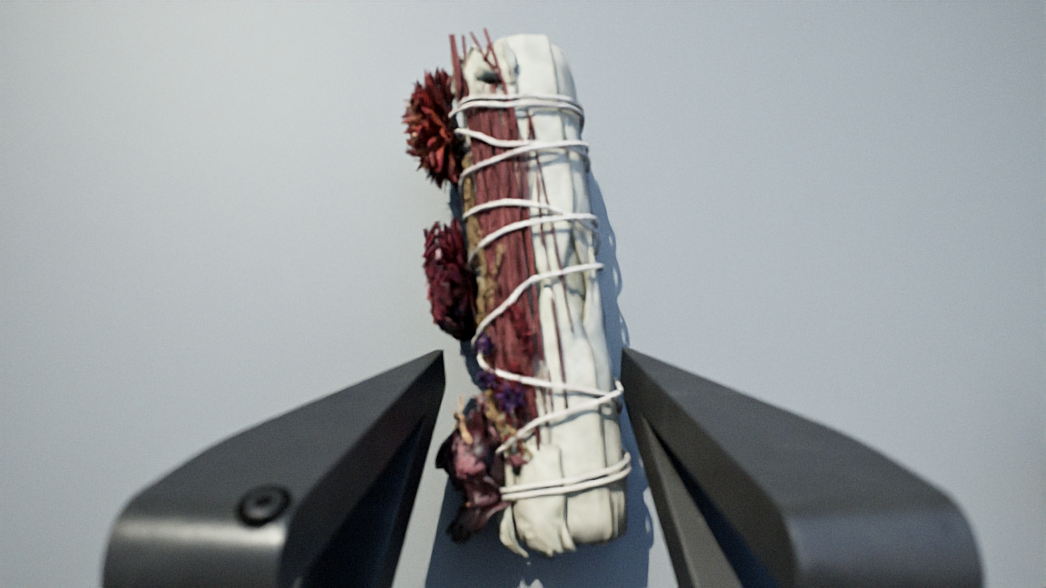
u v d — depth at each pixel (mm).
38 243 158
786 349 166
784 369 165
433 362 134
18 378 153
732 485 84
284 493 74
